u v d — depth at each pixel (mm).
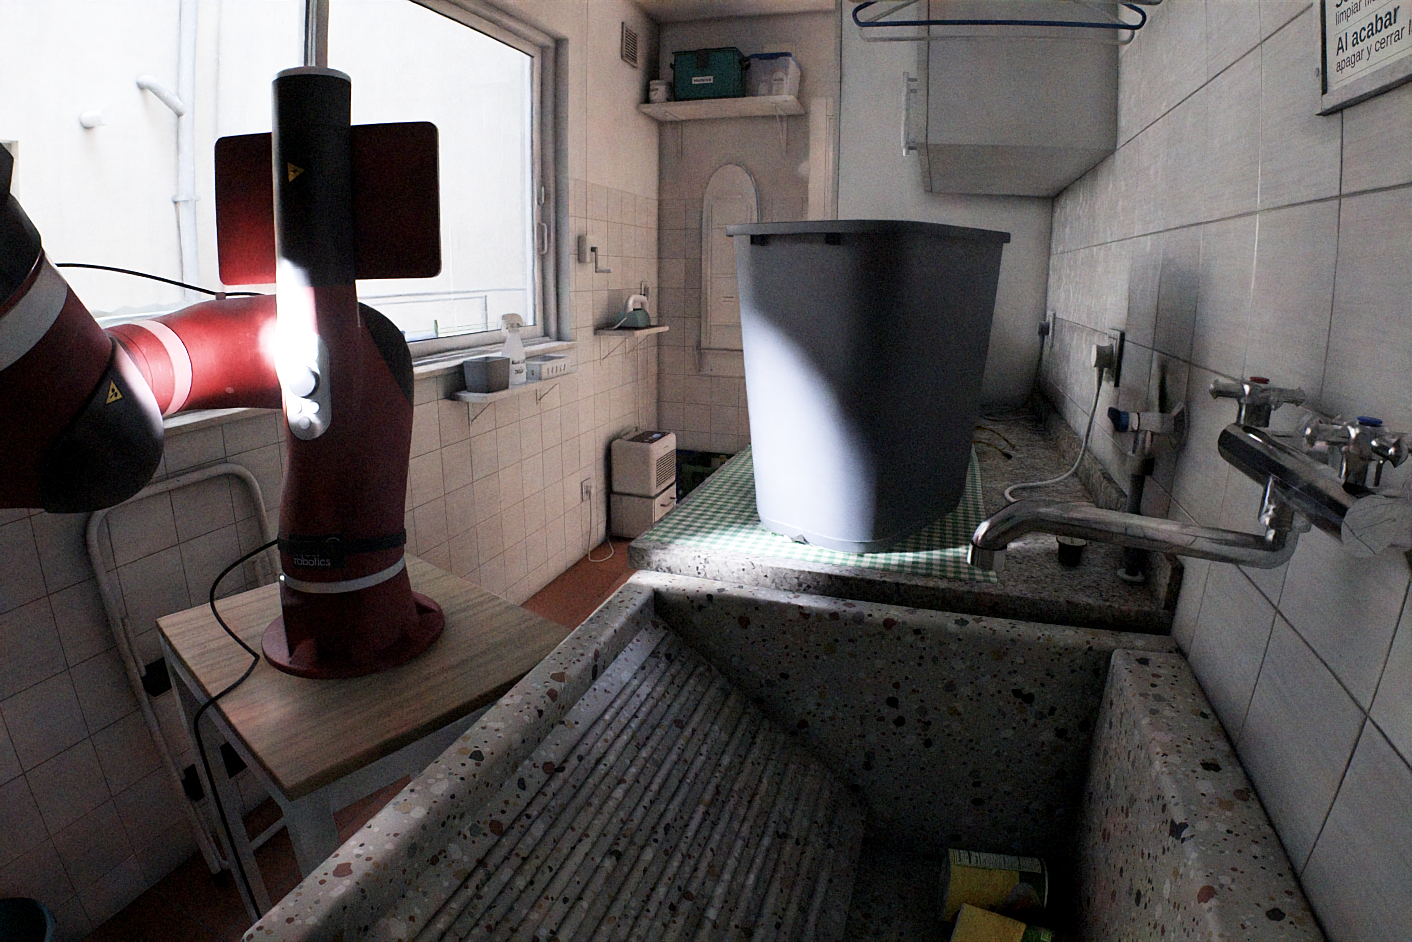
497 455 2454
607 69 2933
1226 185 597
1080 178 1350
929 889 717
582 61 2724
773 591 790
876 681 745
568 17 2578
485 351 2432
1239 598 527
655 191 3564
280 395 745
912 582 766
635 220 3364
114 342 381
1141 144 898
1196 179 682
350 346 694
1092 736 681
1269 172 500
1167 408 769
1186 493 685
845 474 809
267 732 589
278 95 614
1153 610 685
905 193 1829
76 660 1096
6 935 850
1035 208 1732
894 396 776
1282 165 475
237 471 1437
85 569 1119
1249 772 453
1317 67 387
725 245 3489
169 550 1300
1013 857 668
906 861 760
